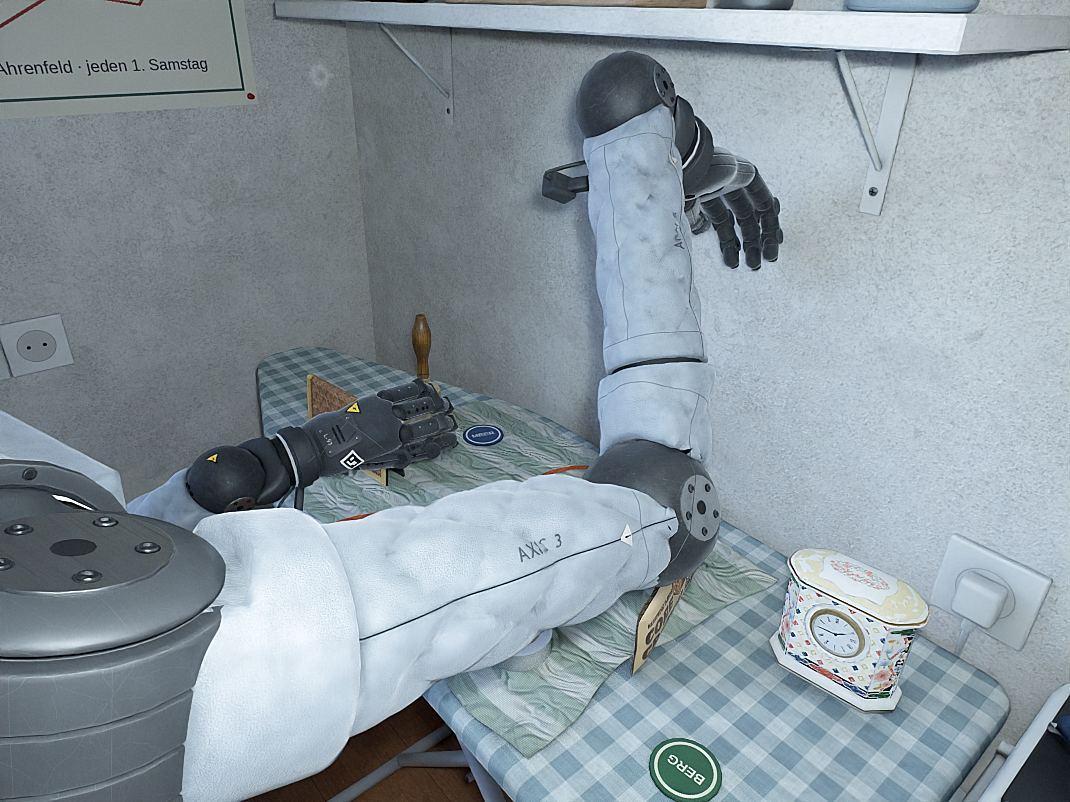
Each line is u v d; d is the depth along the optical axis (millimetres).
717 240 805
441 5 733
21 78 1002
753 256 712
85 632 213
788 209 730
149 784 232
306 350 1250
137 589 233
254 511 302
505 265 1109
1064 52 530
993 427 642
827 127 676
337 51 1262
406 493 889
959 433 666
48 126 1041
